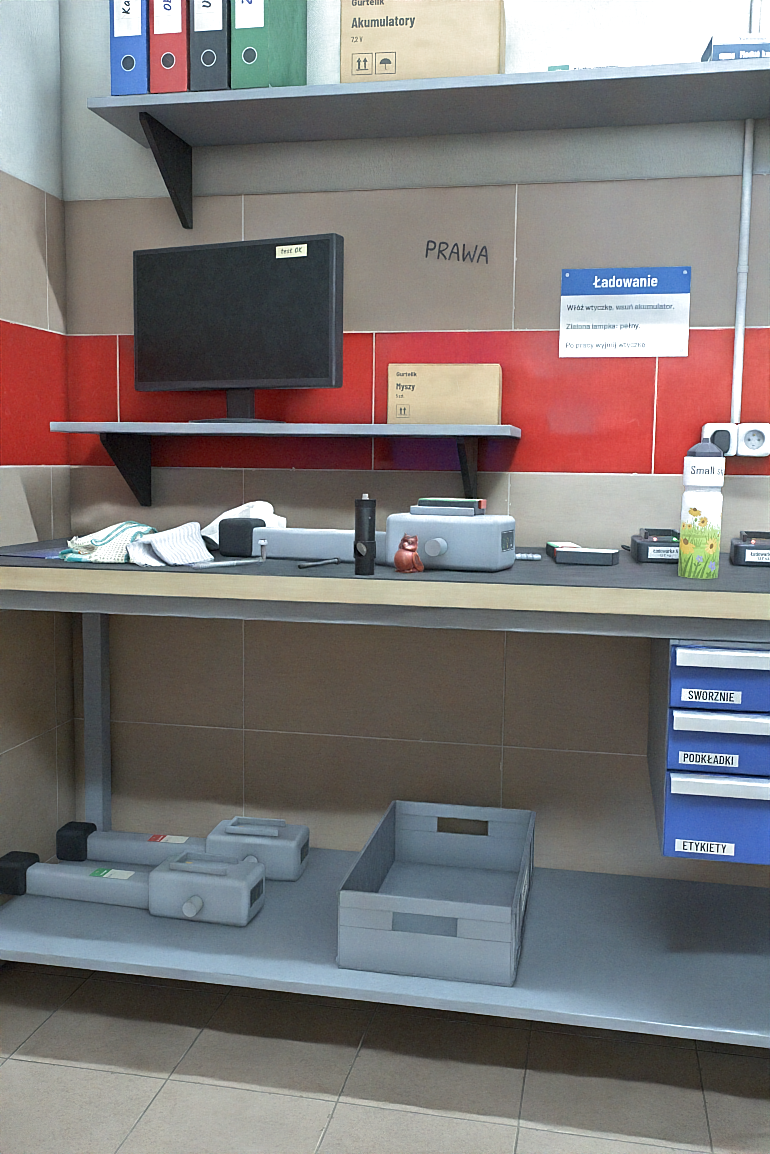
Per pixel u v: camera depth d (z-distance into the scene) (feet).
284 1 6.970
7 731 7.476
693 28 7.038
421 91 6.540
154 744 8.306
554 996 5.784
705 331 7.197
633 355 7.299
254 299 7.233
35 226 7.620
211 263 7.354
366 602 5.442
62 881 6.932
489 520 5.708
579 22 7.175
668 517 7.366
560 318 7.370
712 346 7.198
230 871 6.694
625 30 7.122
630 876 7.469
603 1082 6.195
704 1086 6.172
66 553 6.112
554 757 7.691
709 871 7.552
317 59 7.544
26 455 7.598
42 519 7.843
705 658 5.135
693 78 6.271
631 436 7.361
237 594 5.576
